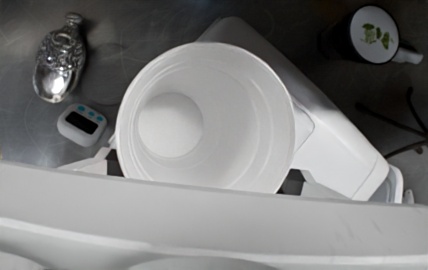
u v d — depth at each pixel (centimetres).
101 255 8.4
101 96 51.6
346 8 52.4
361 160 28.8
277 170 16.6
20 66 49.5
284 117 16.4
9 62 49.2
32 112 51.0
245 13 51.4
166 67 15.6
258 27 51.9
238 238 9.6
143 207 10.4
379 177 29.2
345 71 54.2
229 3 50.9
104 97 51.7
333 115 28.9
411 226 10.9
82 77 50.9
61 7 48.6
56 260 7.9
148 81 15.4
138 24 50.3
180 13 50.6
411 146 48.8
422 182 59.1
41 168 11.7
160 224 9.7
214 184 19.1
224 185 18.5
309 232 10.2
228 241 9.4
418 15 53.6
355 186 28.8
